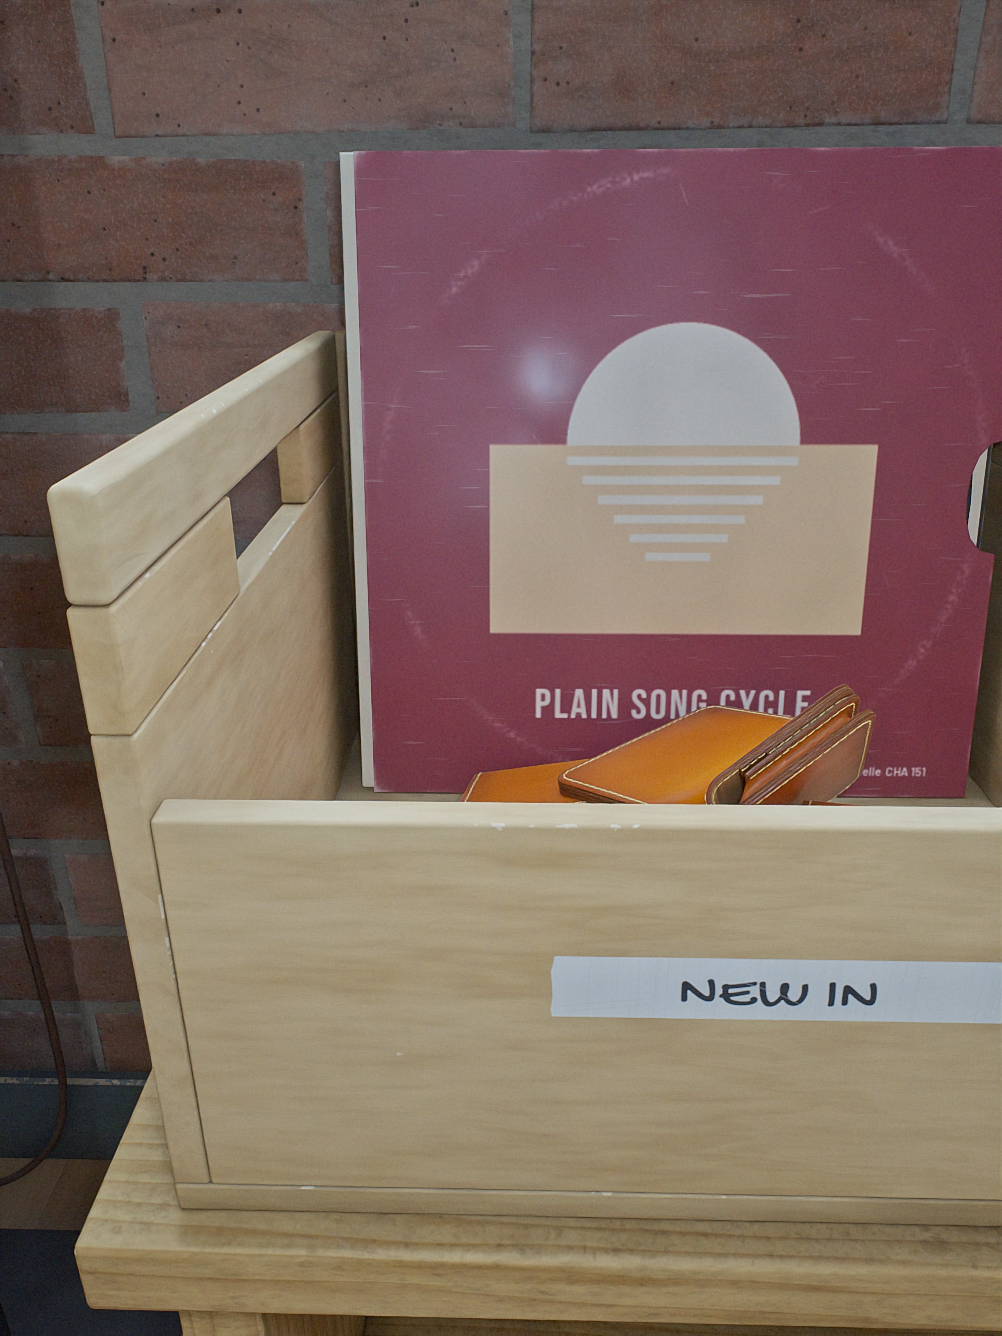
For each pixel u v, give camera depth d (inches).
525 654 21.03
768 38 20.72
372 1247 12.84
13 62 21.33
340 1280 12.91
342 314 23.20
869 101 21.13
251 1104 12.51
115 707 10.31
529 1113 12.44
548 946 11.39
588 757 21.56
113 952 30.95
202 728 12.68
